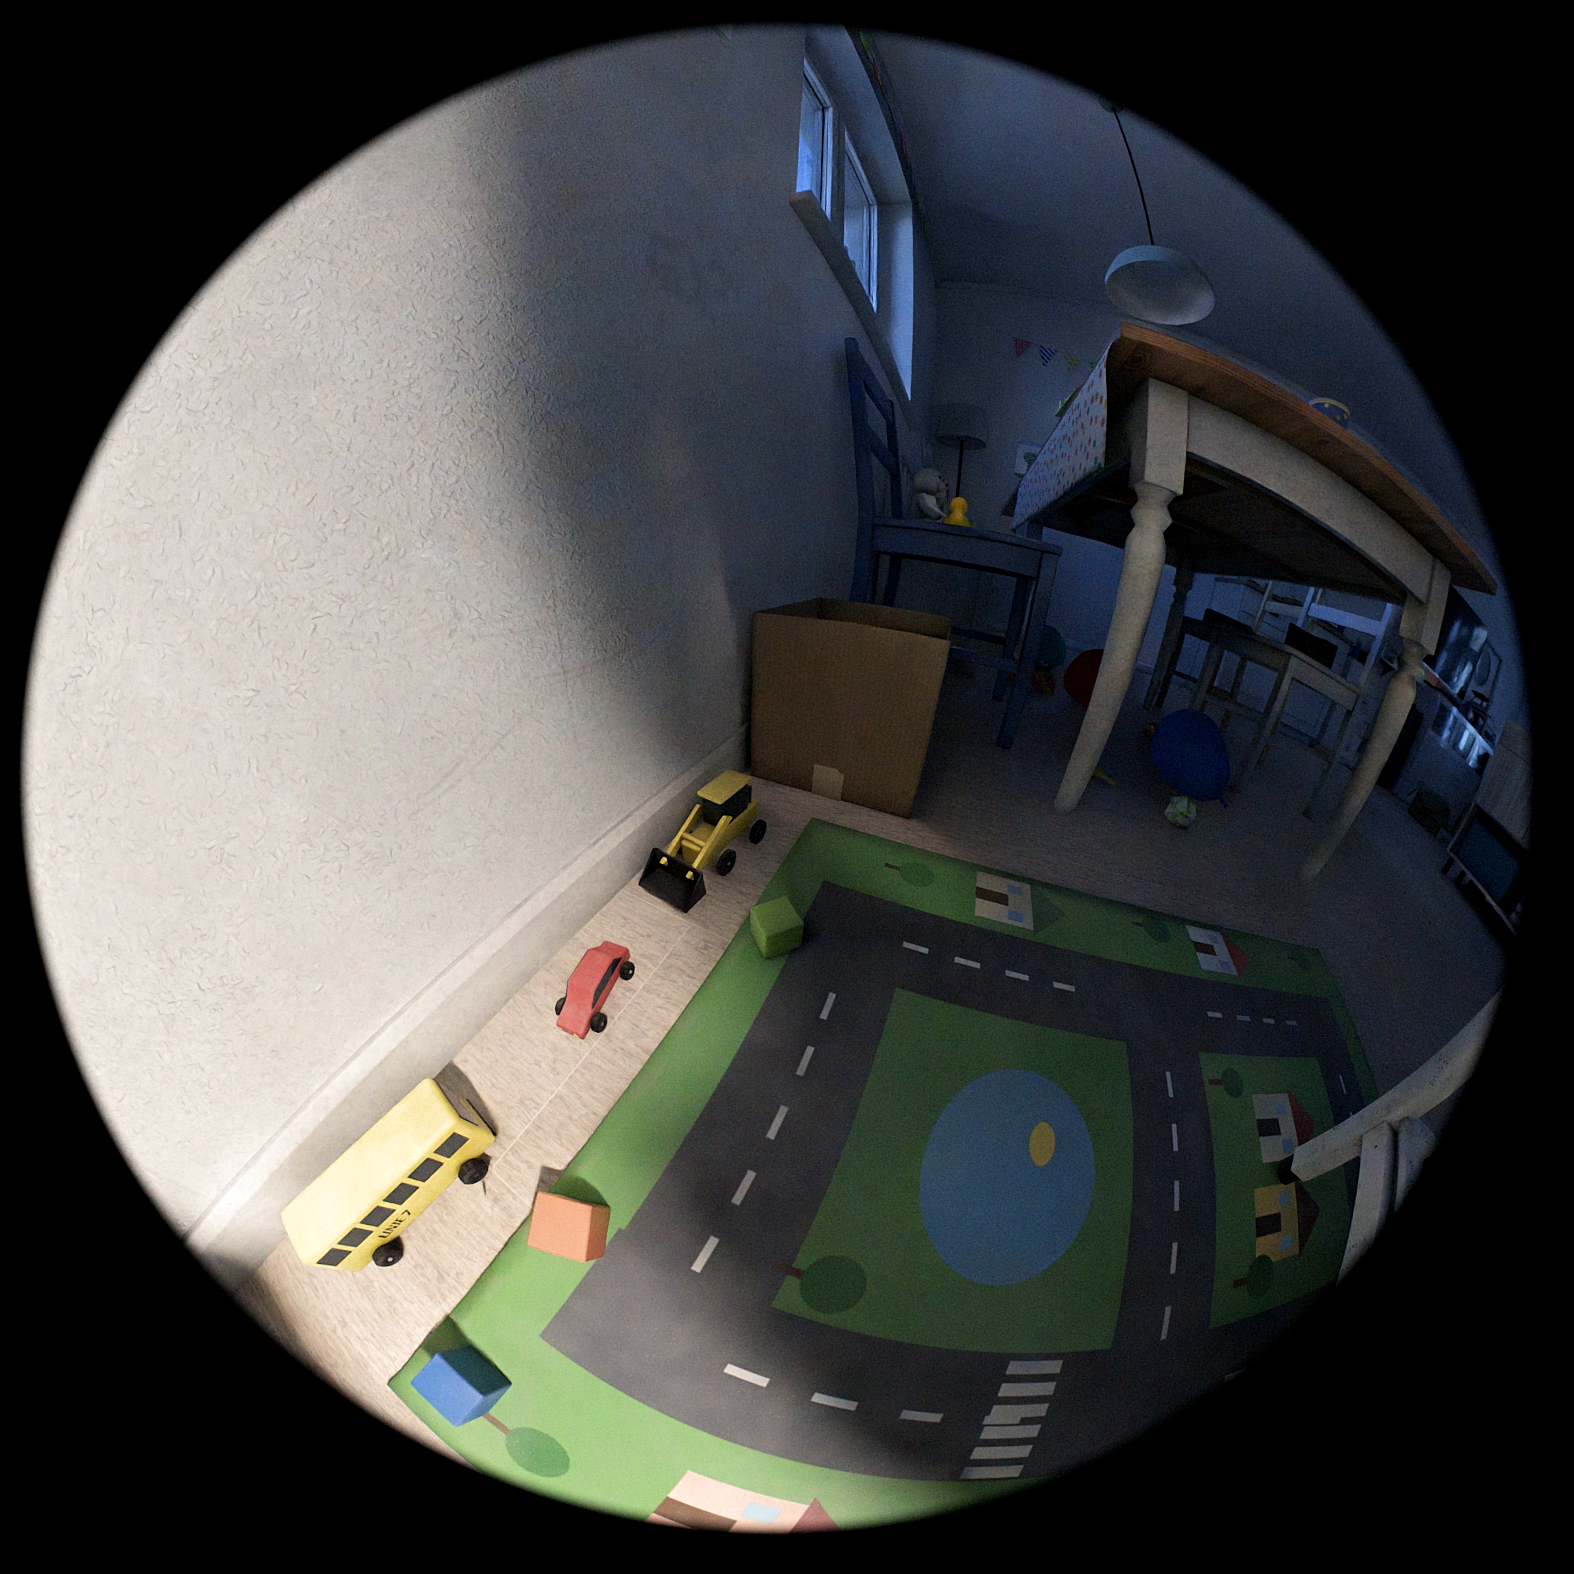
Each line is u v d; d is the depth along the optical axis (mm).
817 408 568
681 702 485
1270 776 824
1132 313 445
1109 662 465
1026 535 1202
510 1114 206
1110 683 472
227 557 58
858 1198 180
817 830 543
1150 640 2077
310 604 112
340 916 157
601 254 135
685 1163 199
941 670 459
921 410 1579
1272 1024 197
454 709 223
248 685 90
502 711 262
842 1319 102
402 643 174
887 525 709
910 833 550
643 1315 97
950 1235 147
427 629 188
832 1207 175
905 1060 275
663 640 420
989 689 1212
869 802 593
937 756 762
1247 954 291
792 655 534
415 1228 97
